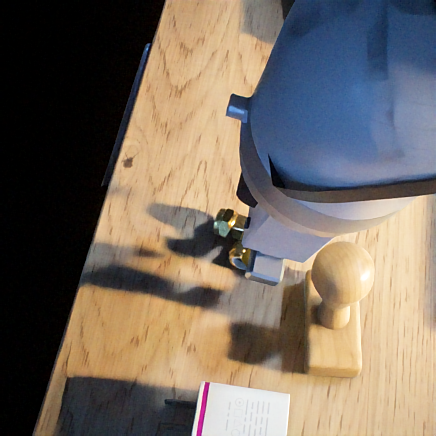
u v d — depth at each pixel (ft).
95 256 1.566
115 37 6.611
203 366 1.421
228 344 1.446
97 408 1.377
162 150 1.729
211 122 1.776
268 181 0.982
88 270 1.547
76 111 6.110
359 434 1.341
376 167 0.806
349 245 1.281
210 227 1.604
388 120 0.743
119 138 2.114
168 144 1.739
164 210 1.631
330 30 0.749
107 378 1.410
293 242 1.180
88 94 6.217
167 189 1.664
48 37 6.626
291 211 0.999
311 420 1.357
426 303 1.490
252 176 1.020
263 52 1.910
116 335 1.461
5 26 6.719
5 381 4.778
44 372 4.808
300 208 0.976
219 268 1.545
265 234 1.175
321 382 1.399
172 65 1.889
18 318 5.034
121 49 6.521
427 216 1.610
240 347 1.442
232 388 1.306
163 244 1.581
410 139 0.756
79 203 5.575
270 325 1.468
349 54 0.735
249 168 1.019
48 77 6.339
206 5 2.018
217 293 1.511
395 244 1.571
